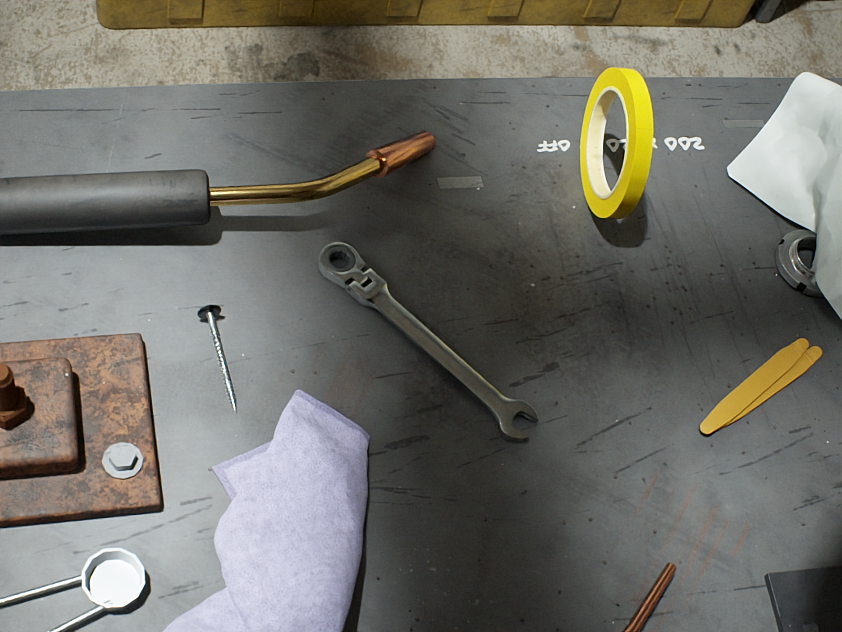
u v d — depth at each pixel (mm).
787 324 881
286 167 861
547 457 778
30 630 649
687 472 794
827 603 756
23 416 675
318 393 768
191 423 738
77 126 842
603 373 823
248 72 2053
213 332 765
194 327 775
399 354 797
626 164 825
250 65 2063
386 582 710
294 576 660
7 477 681
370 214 854
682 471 794
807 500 802
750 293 890
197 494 714
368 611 698
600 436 795
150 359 756
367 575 709
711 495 789
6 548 671
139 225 780
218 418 744
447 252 850
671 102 982
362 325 803
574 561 742
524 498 759
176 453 725
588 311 849
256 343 778
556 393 806
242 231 823
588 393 812
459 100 932
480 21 2225
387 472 749
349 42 2142
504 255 860
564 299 850
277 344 781
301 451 722
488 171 899
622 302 859
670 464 795
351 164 875
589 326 842
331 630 640
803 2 2495
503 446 776
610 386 818
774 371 848
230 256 810
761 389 837
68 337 751
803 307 894
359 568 711
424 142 878
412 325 801
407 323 801
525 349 820
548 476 771
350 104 906
